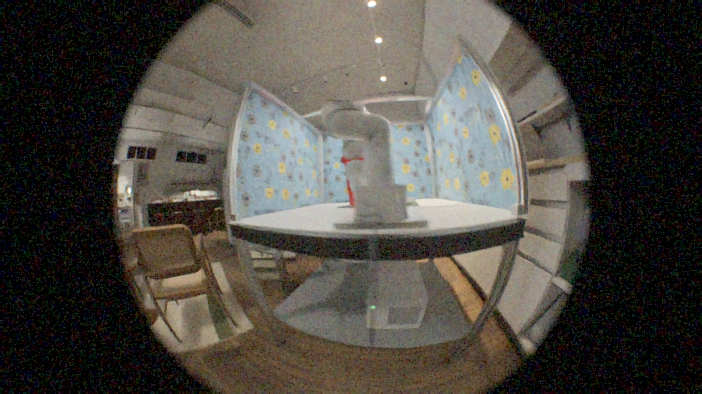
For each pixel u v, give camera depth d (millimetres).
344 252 243
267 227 331
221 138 3326
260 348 318
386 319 402
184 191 2578
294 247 276
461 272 925
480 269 625
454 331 268
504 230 156
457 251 189
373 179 330
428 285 653
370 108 2800
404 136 1021
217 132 2862
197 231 2158
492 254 528
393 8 519
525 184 153
